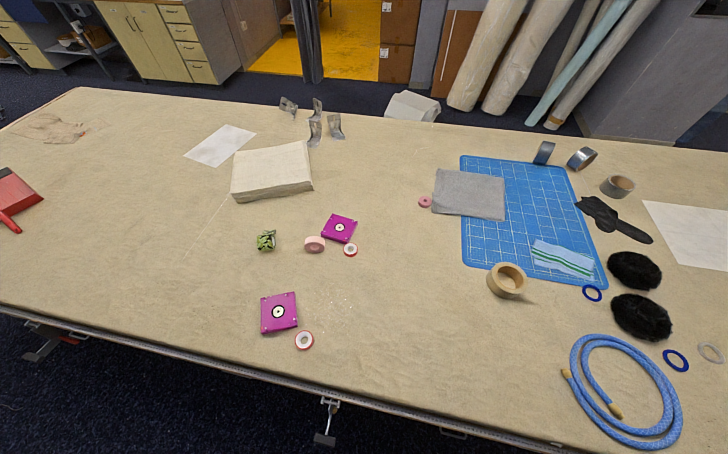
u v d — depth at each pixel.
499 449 1.224
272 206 1.036
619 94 2.294
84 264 0.892
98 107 1.514
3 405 1.359
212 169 1.172
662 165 1.141
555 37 2.678
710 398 0.639
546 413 0.626
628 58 2.261
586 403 0.624
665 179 1.090
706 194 1.036
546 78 2.975
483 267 0.856
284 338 0.737
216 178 1.137
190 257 0.901
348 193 1.071
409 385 0.665
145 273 0.867
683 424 0.610
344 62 3.796
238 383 1.402
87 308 0.799
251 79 3.522
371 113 2.971
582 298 0.793
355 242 0.927
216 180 1.129
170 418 1.315
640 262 0.818
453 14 2.666
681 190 1.051
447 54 2.869
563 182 1.084
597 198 1.017
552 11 2.244
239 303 0.800
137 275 0.863
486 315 0.767
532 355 0.702
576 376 0.659
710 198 1.023
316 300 0.802
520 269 0.797
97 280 0.855
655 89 2.163
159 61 3.147
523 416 0.624
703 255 0.873
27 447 1.256
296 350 0.718
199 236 0.953
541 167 1.140
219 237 0.949
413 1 2.724
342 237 0.914
